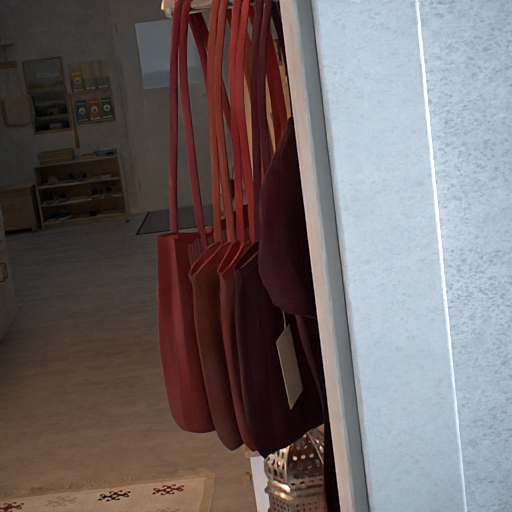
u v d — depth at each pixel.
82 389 6.032
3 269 7.142
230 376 1.310
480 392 0.768
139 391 5.875
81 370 6.377
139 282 8.397
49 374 6.380
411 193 0.724
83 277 8.824
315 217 0.783
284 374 1.202
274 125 1.392
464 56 0.722
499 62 0.723
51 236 10.853
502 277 0.752
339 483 0.969
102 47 11.235
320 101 0.733
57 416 5.652
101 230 10.825
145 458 4.951
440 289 0.737
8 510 4.576
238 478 4.607
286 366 1.209
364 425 0.755
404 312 0.740
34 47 11.220
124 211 11.343
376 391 0.750
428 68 0.723
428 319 0.741
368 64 0.707
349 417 0.777
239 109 1.302
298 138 0.904
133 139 11.413
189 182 11.497
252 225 1.324
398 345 0.744
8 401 5.992
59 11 11.154
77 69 11.261
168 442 5.105
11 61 11.226
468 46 0.721
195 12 1.360
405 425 0.756
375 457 0.760
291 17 0.761
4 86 11.290
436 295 0.738
